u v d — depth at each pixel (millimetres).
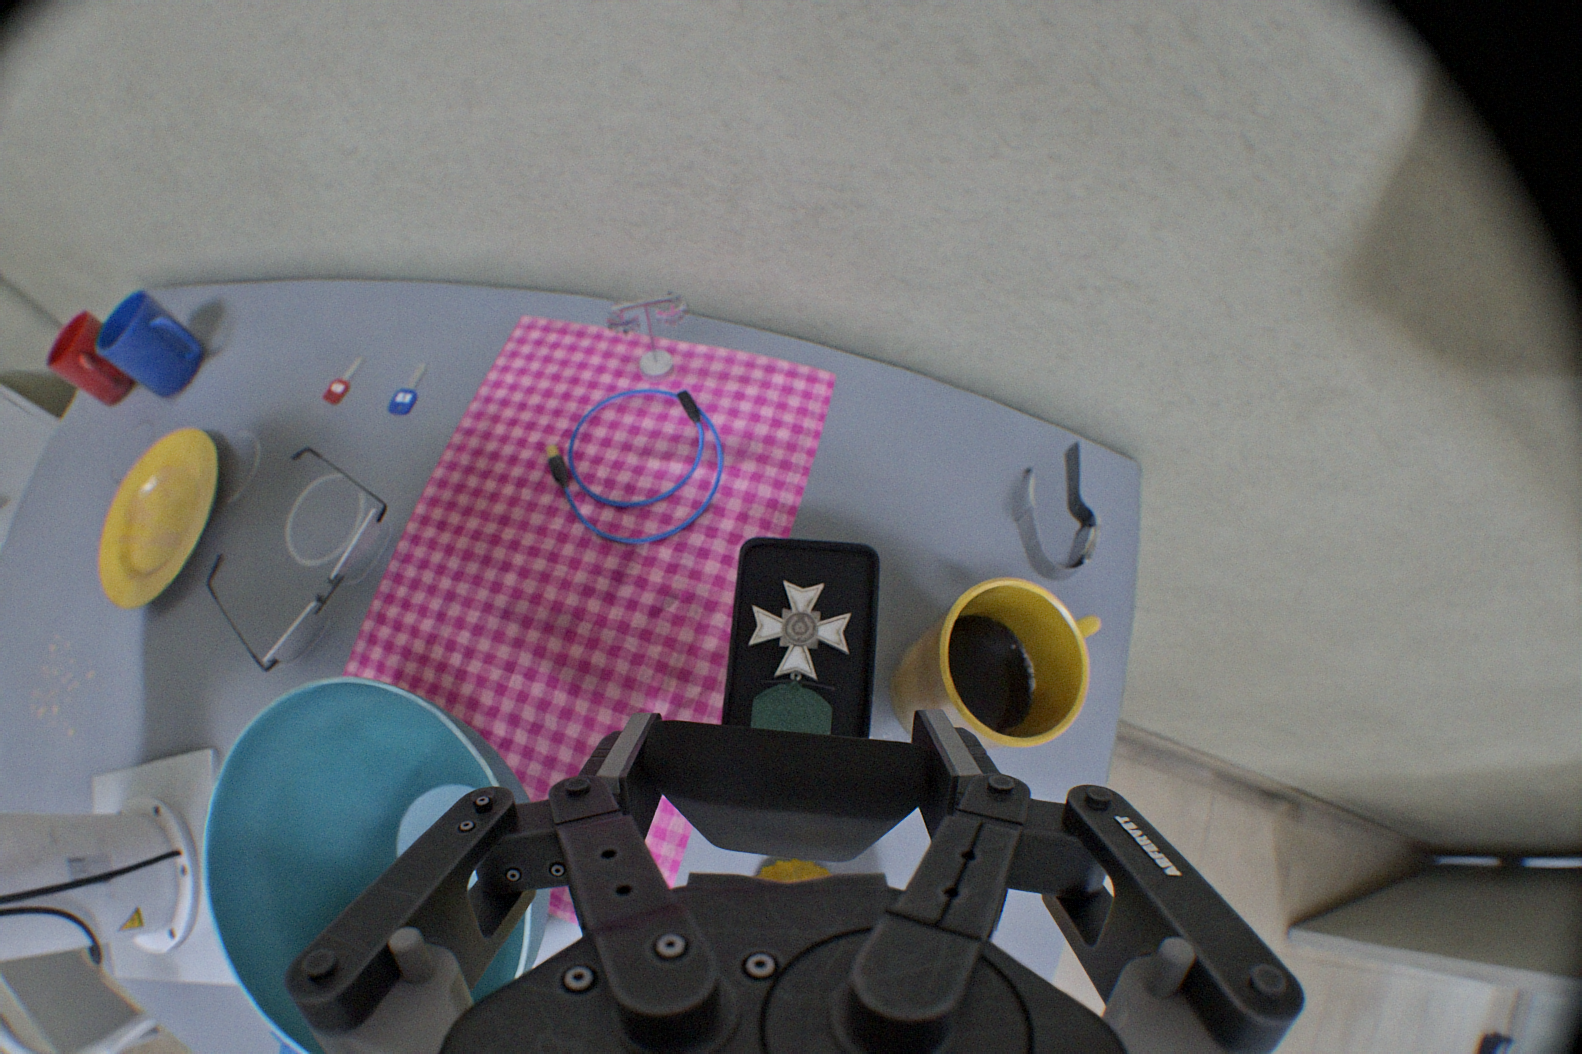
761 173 267
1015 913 306
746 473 369
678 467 372
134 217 353
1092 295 259
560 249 370
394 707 266
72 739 358
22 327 540
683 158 270
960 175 226
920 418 374
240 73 210
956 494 362
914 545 355
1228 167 148
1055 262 251
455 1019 66
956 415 374
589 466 376
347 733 276
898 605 348
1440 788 555
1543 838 454
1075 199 209
